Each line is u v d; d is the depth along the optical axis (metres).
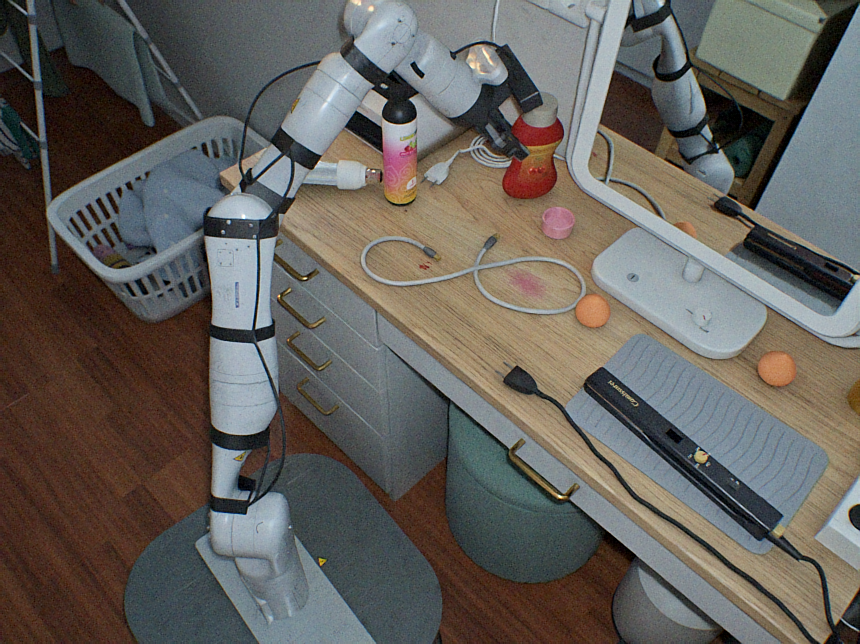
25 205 2.352
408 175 1.215
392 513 1.740
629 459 0.979
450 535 1.709
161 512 1.734
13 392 1.928
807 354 1.088
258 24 1.884
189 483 1.780
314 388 1.640
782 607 0.856
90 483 1.776
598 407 1.027
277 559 1.082
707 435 1.002
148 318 2.042
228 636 1.281
